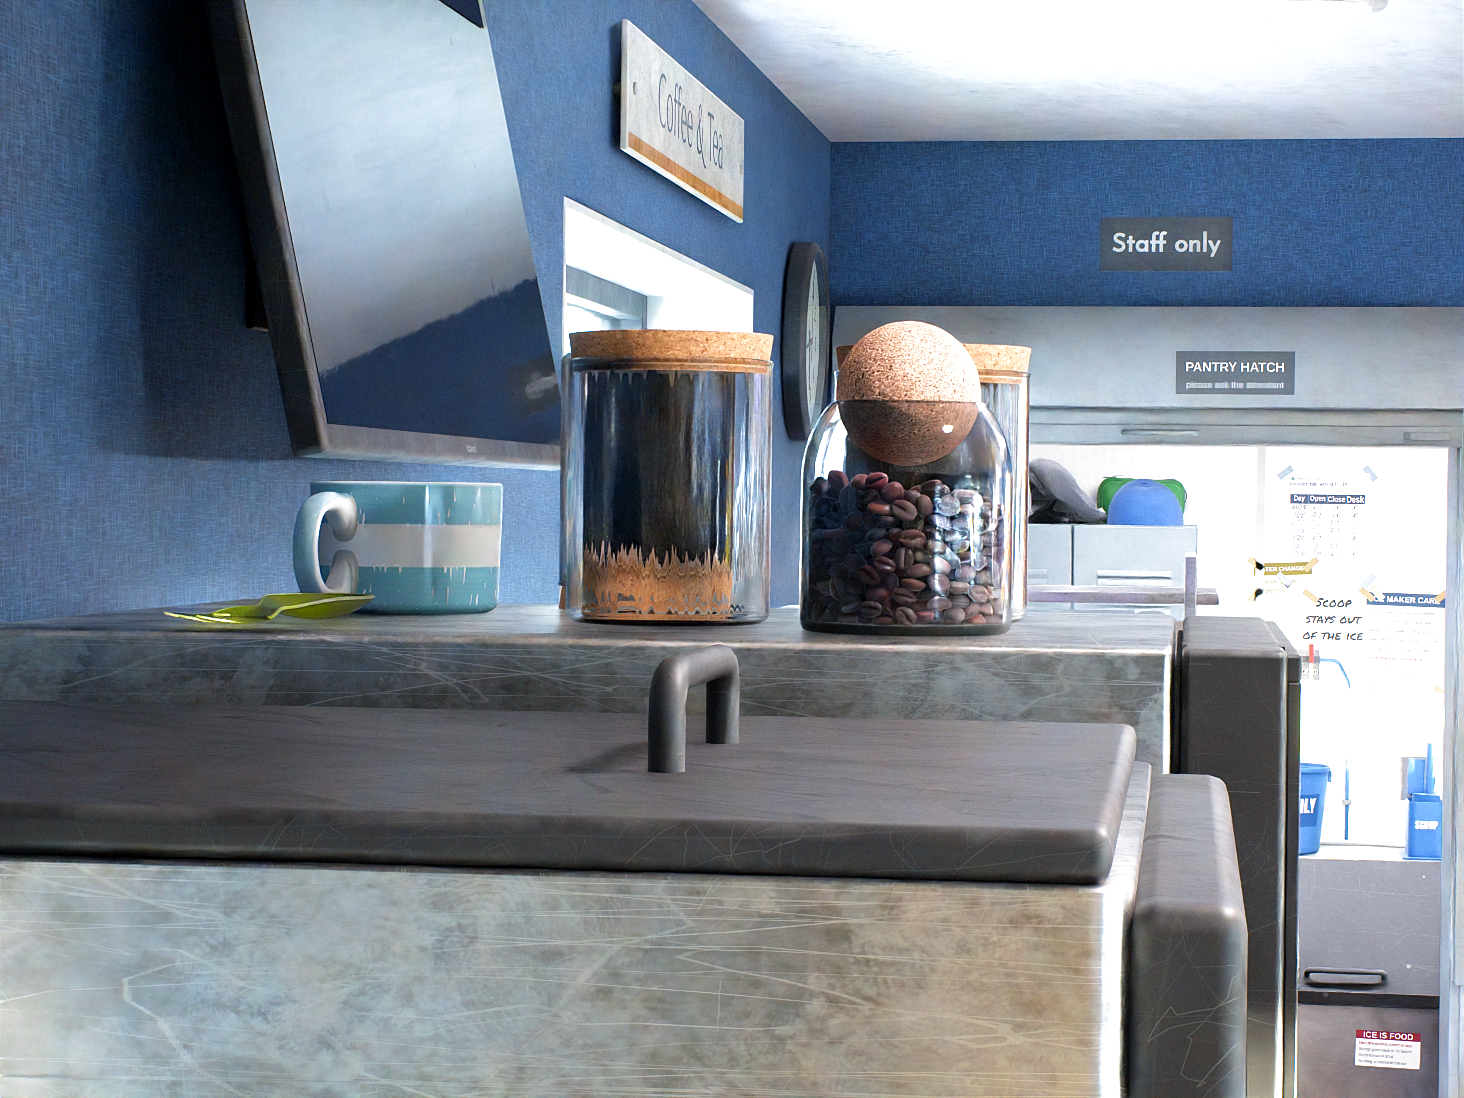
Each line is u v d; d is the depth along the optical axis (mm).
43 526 1686
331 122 1928
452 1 2364
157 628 1416
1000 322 5124
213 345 1974
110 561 1791
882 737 1142
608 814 852
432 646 1384
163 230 1875
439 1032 847
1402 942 7506
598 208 3247
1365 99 4692
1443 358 5001
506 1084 844
